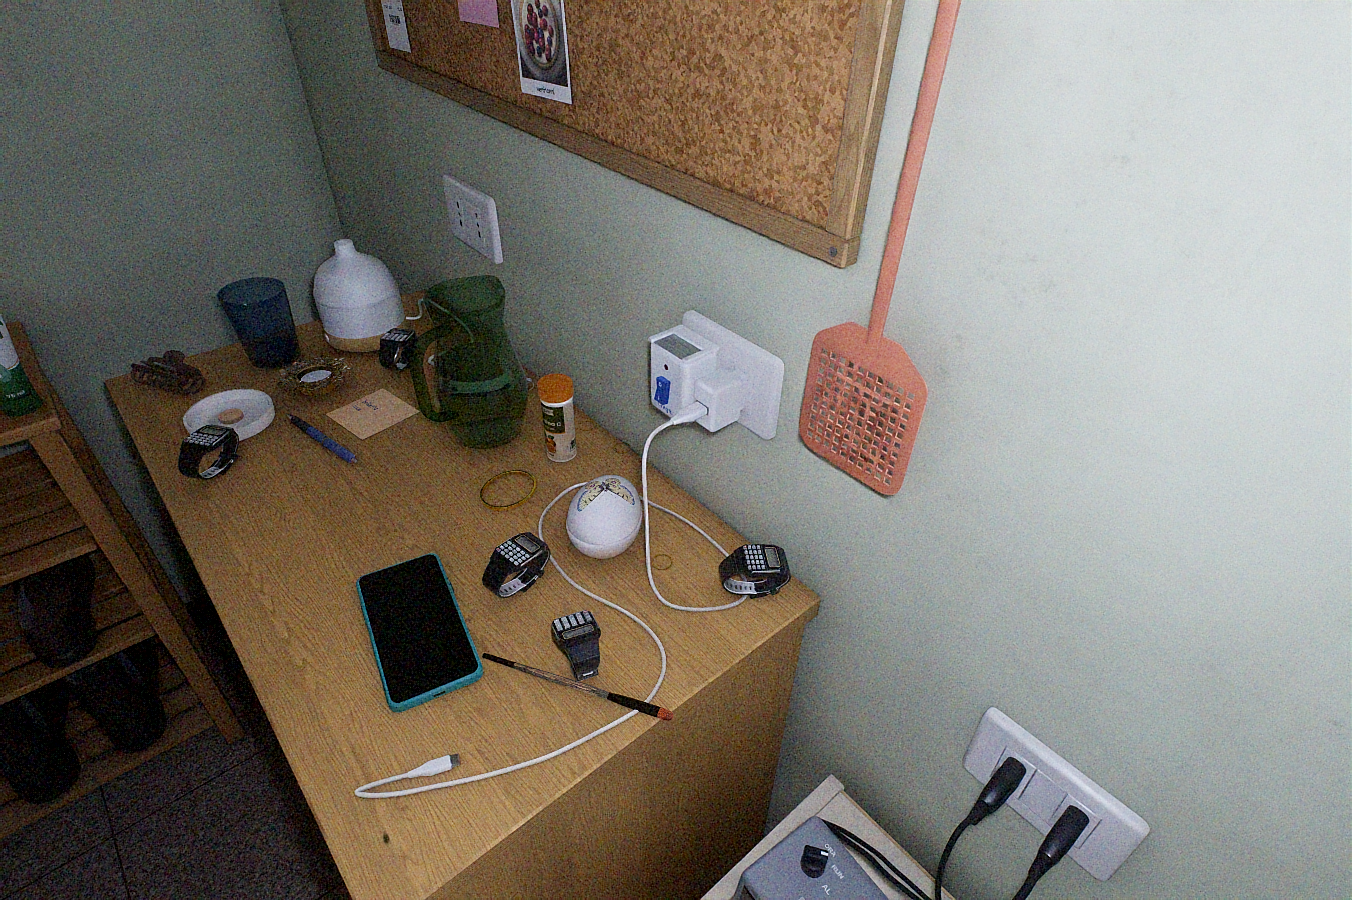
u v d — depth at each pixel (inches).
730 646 24.79
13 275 43.24
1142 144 13.80
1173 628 17.06
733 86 20.06
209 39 43.76
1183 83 13.01
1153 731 18.54
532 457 32.45
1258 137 12.54
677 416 23.43
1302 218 12.52
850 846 27.90
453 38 30.29
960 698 23.35
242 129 46.87
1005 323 17.20
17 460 46.14
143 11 41.41
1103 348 15.75
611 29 22.88
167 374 34.81
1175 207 13.79
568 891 24.77
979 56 15.37
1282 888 17.64
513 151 31.03
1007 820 23.95
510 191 32.57
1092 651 18.95
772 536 27.67
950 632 22.53
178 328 49.92
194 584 59.59
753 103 19.76
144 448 32.34
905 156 17.48
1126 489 16.59
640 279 27.65
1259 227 12.99
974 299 17.56
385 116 39.70
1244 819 17.65
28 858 47.64
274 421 34.08
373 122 41.27
